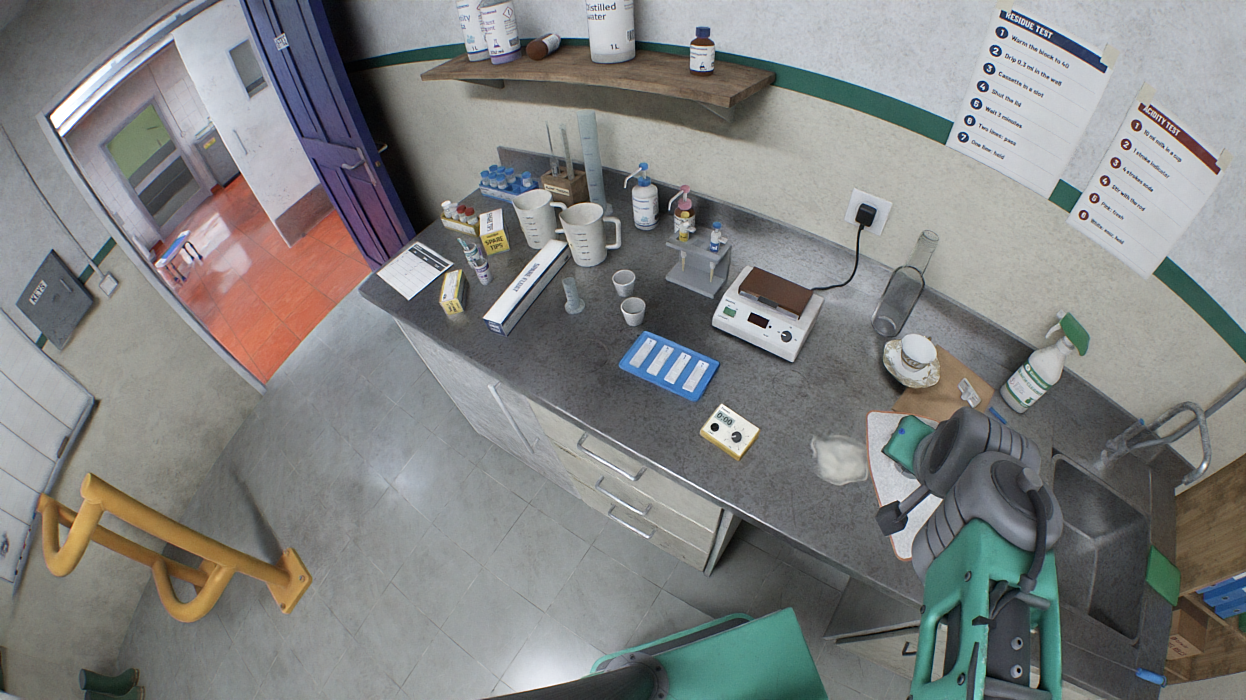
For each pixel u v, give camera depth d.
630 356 0.850
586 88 0.868
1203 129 0.246
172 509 1.442
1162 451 0.674
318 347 2.056
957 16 0.402
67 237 0.485
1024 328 0.769
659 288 0.945
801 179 0.824
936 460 0.300
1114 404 0.711
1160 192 0.377
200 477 1.606
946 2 0.392
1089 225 0.519
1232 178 0.250
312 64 0.841
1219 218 0.312
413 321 0.914
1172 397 0.592
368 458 1.726
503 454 1.744
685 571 1.531
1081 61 0.329
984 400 0.809
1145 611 0.566
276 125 1.906
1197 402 0.545
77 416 0.764
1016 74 0.418
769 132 0.770
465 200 1.156
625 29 0.615
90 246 0.623
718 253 0.851
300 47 0.788
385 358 1.997
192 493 1.568
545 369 0.842
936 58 0.481
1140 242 0.463
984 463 0.225
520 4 0.708
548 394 0.814
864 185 0.757
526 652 1.379
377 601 1.429
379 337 2.069
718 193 0.965
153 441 1.256
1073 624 0.580
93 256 0.657
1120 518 0.727
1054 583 0.177
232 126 1.587
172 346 1.242
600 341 0.874
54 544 0.431
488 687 1.310
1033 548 0.190
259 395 1.873
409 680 1.295
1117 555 0.726
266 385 1.937
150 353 1.126
